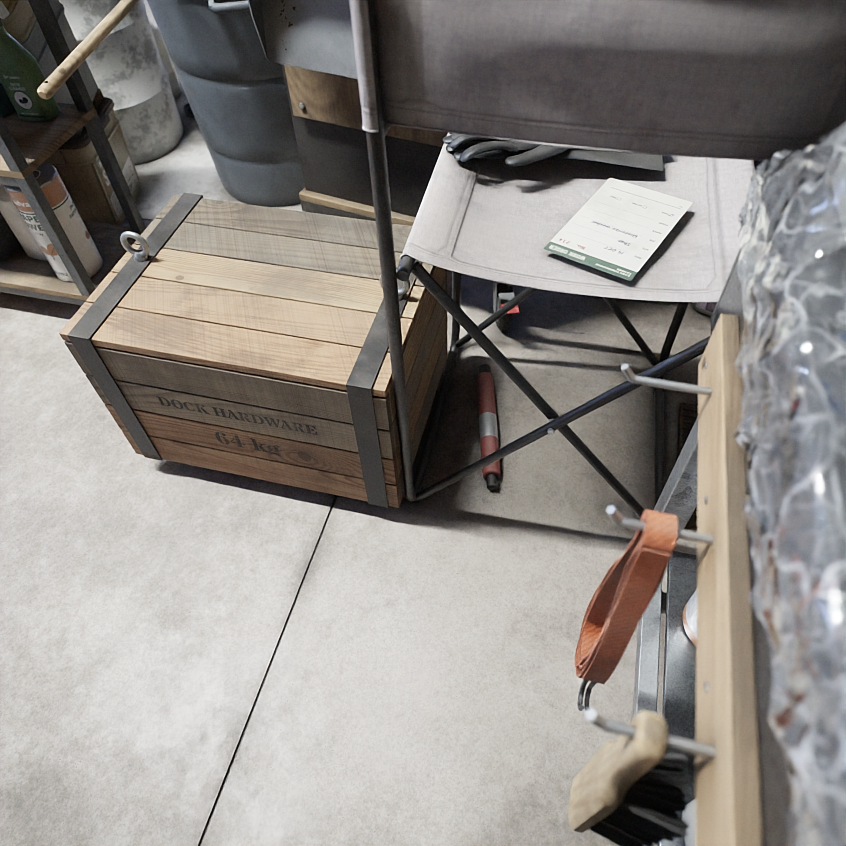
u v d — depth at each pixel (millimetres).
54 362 1770
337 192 1687
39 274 1810
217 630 1307
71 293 1758
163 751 1174
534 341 1772
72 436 1614
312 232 1368
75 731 1199
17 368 1760
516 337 1783
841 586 368
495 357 1059
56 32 1490
